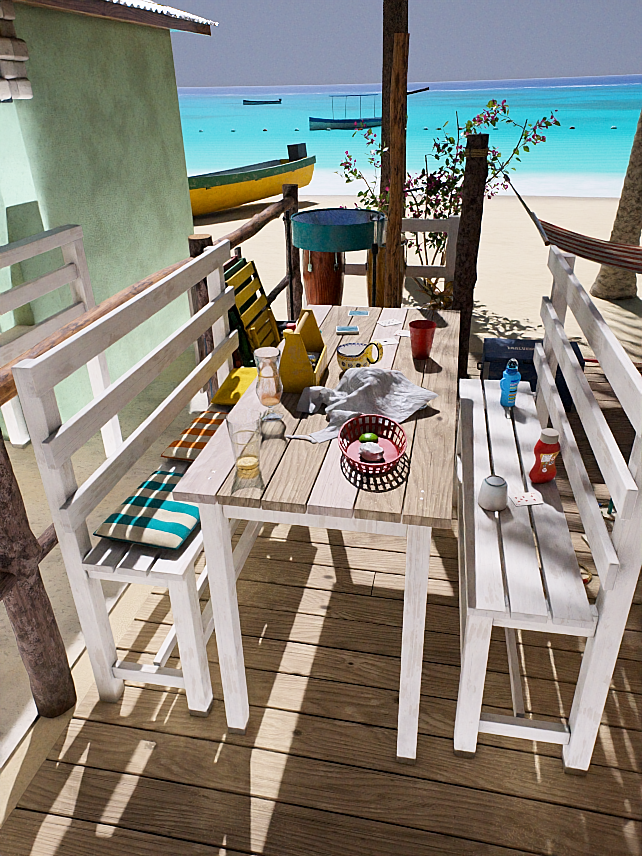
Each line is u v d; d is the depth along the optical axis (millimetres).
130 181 4109
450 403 1908
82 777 1869
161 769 1882
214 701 2081
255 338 3047
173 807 1785
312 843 1694
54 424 1629
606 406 3904
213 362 2624
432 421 1808
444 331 2467
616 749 1915
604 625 1578
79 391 3623
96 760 1913
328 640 2296
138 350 4371
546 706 2044
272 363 2214
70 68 3428
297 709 2047
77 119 3515
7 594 1803
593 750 1912
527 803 1777
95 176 3718
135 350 4330
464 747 1876
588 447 3472
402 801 1785
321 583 2559
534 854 1665
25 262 3097
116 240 3990
